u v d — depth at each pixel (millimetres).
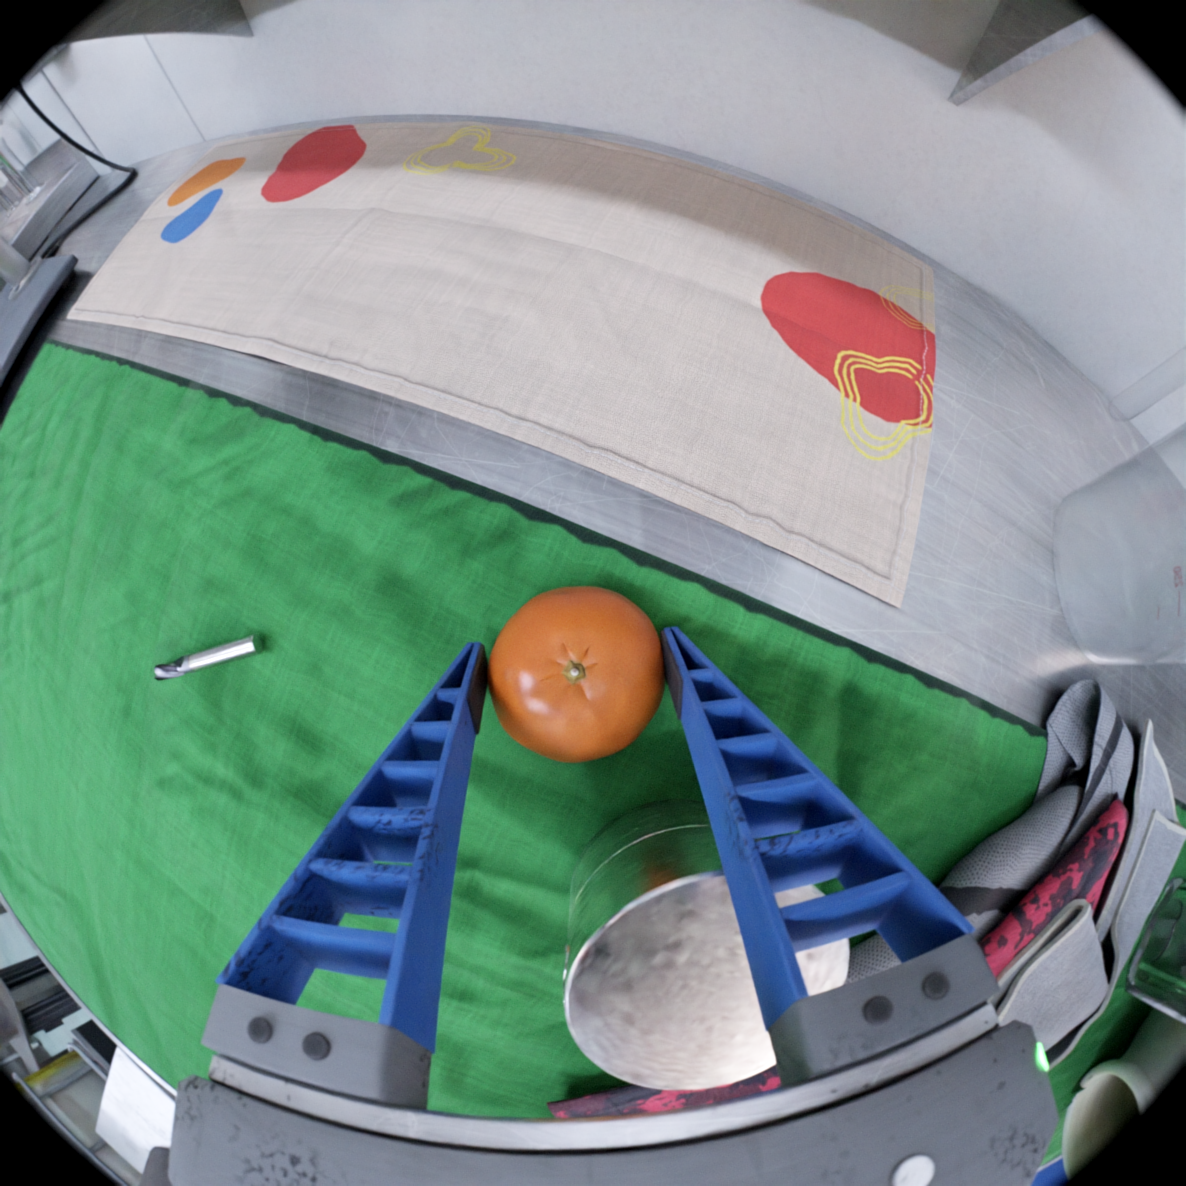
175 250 208
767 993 58
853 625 170
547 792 157
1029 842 134
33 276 198
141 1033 118
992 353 198
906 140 151
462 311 191
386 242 198
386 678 163
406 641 165
